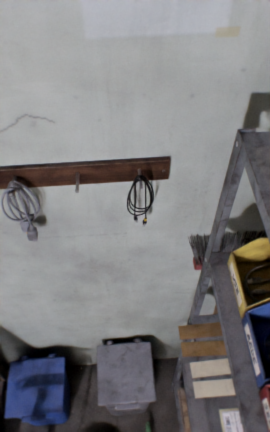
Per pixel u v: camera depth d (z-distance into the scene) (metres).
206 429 1.575
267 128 0.944
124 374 1.824
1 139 0.911
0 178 0.990
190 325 1.390
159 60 0.782
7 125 0.880
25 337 1.866
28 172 0.981
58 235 1.229
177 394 2.044
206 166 1.032
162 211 1.171
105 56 0.767
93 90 0.825
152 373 1.826
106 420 2.084
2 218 1.141
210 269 1.058
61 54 0.757
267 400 0.815
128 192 1.091
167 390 2.168
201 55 0.780
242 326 0.955
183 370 1.708
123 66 0.786
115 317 1.759
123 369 1.837
